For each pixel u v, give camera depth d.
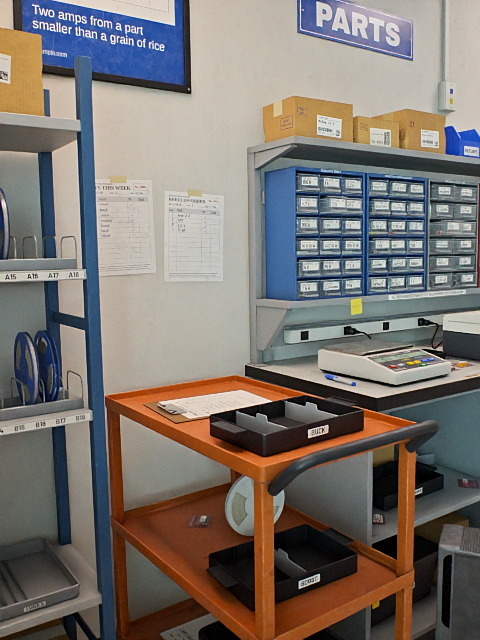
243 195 2.032
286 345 2.187
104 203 1.762
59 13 1.642
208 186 1.954
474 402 2.121
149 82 1.798
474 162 2.296
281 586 1.314
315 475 1.841
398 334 2.517
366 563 1.479
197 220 1.939
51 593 1.415
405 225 2.182
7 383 1.651
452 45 2.565
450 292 2.331
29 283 1.663
